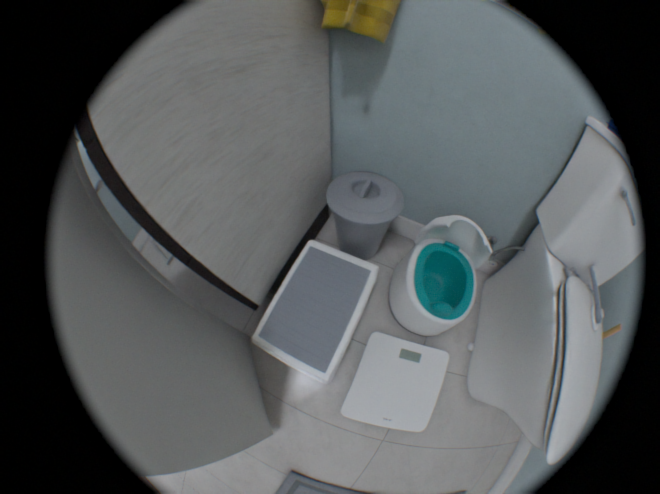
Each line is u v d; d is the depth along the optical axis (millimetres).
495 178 373
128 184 89
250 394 371
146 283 177
